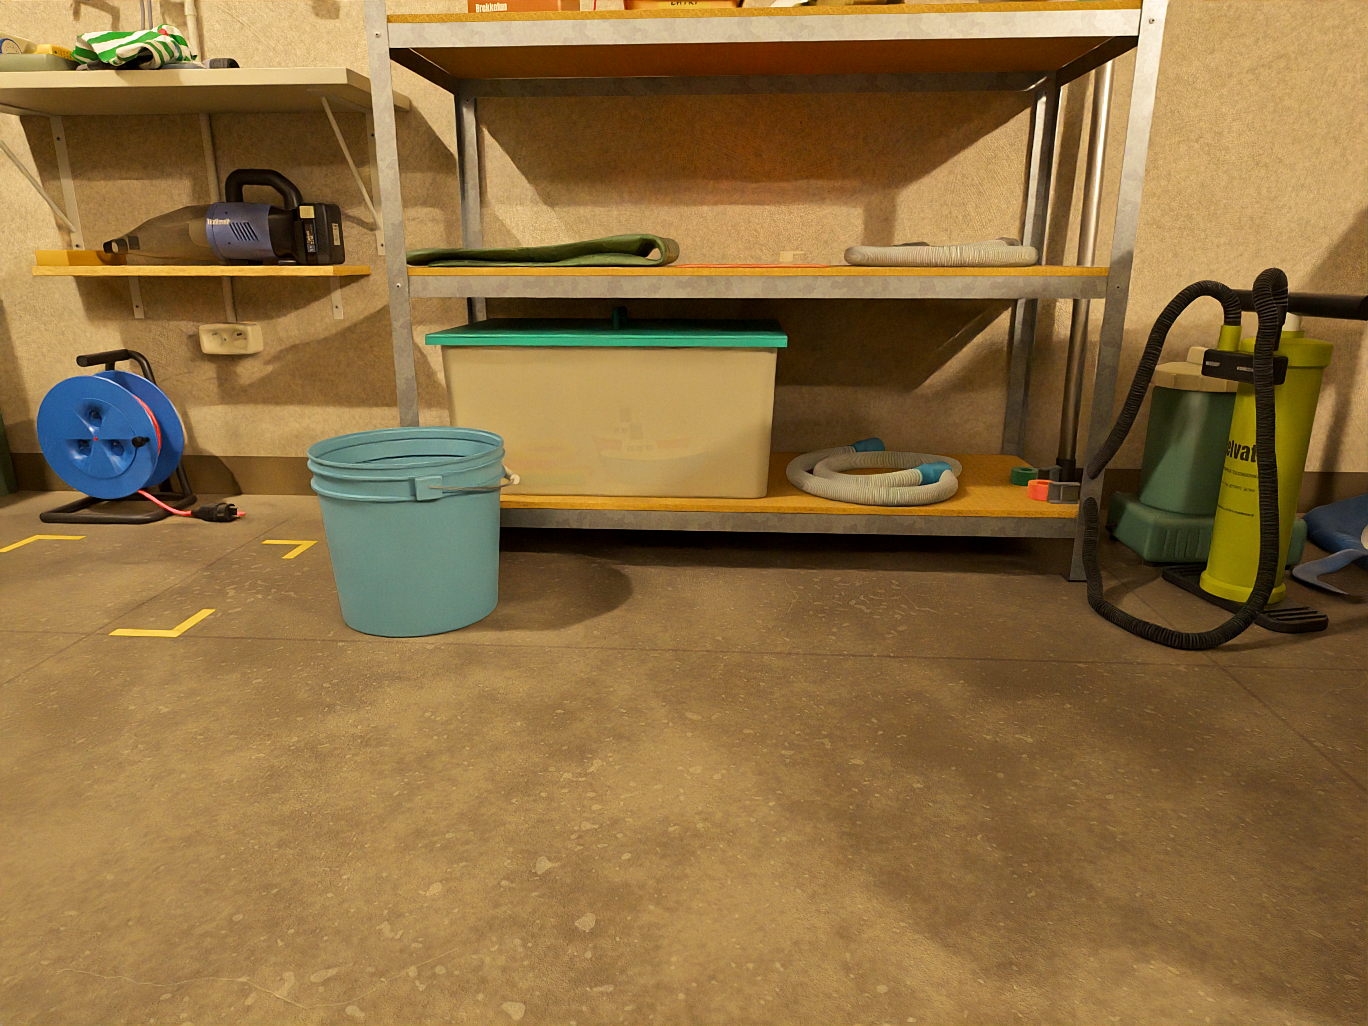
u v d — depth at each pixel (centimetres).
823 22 126.9
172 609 135.5
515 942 69.6
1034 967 67.1
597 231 179.9
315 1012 63.2
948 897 74.4
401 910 73.0
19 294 191.7
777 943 69.5
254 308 189.0
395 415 193.3
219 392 194.6
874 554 160.2
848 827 83.6
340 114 177.2
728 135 173.3
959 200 173.6
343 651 121.0
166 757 95.4
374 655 119.8
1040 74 165.1
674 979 66.0
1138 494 160.7
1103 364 136.8
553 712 104.7
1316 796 88.3
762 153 173.8
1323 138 166.3
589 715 104.0
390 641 124.1
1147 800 87.7
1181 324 177.0
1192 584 141.0
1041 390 182.4
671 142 174.4
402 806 86.8
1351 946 69.1
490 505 127.9
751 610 134.9
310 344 190.3
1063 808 86.4
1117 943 69.4
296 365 191.8
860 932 70.6
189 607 136.2
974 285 135.2
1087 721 102.6
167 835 82.5
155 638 125.2
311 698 108.1
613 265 146.2
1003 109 168.7
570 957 68.1
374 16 130.5
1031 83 165.7
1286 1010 63.3
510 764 94.0
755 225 177.5
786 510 147.1
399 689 110.3
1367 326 174.7
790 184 174.9
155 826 83.8
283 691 109.9
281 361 191.8
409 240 182.9
